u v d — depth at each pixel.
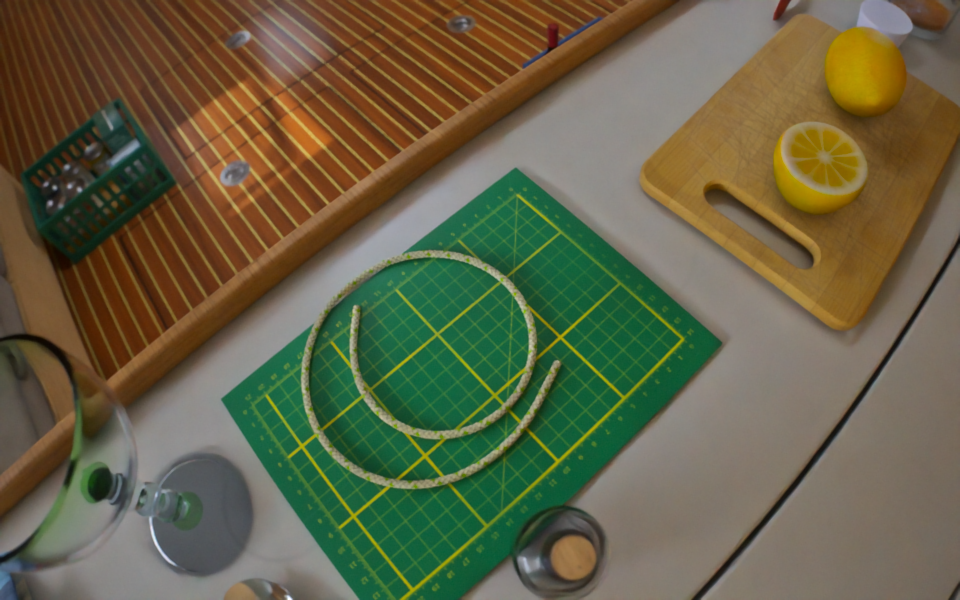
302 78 1.819
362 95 1.750
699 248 0.360
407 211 0.389
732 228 0.350
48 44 2.168
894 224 0.342
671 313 0.338
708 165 0.373
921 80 0.421
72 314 1.467
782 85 0.405
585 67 0.442
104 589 0.283
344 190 1.578
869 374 0.312
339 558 0.287
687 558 0.276
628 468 0.301
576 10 1.873
